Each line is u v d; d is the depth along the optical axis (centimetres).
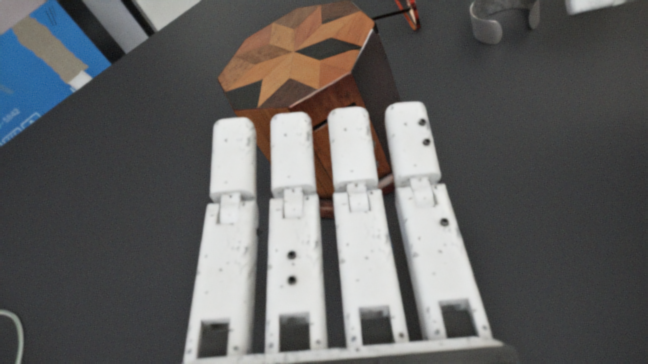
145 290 37.9
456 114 37.2
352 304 11.2
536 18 39.4
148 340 34.5
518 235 28.7
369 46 28.5
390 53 45.7
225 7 68.4
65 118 65.4
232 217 13.6
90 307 39.1
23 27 90.0
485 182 32.1
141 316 36.3
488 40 40.8
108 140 56.4
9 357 39.0
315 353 9.5
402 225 13.4
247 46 33.4
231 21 64.5
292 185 13.9
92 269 42.2
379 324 11.0
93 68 101.8
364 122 14.9
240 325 11.1
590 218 27.6
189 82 57.8
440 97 39.1
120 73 67.9
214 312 11.3
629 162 28.9
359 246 12.3
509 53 39.3
